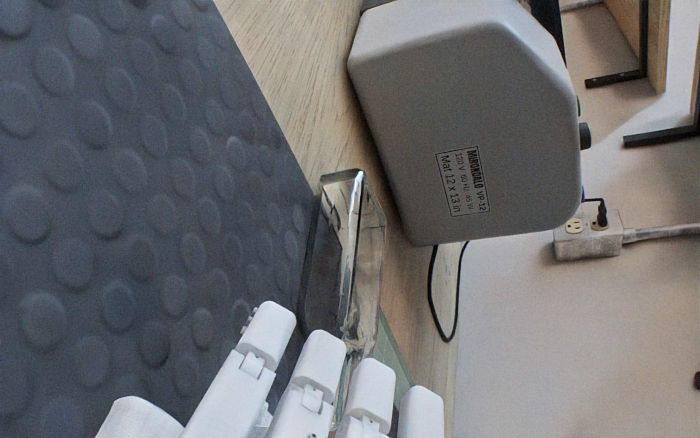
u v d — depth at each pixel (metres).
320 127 0.322
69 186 0.142
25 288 0.127
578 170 0.357
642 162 0.781
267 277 0.238
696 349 0.558
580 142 0.376
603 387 0.599
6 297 0.122
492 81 0.329
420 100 0.359
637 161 0.788
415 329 0.501
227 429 0.121
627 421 0.556
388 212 0.448
